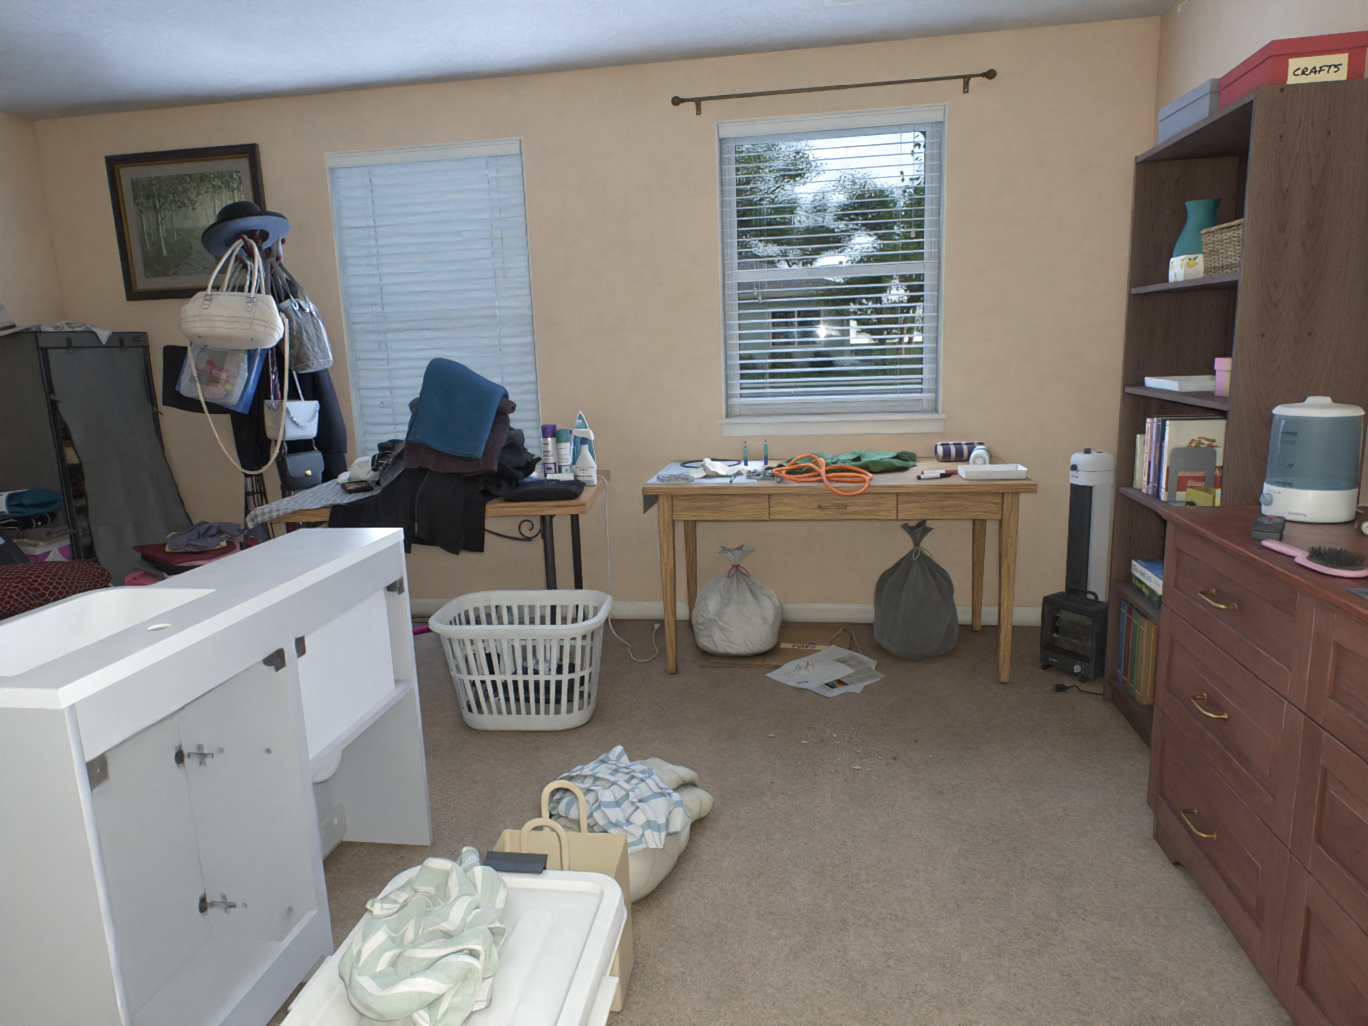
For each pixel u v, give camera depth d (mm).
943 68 3433
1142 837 2192
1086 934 1850
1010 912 1929
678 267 3750
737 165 3644
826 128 3537
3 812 1216
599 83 3656
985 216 3512
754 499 3188
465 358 4021
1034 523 3712
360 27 3091
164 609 1642
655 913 1971
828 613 3925
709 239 3706
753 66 3545
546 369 3933
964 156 3482
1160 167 2655
